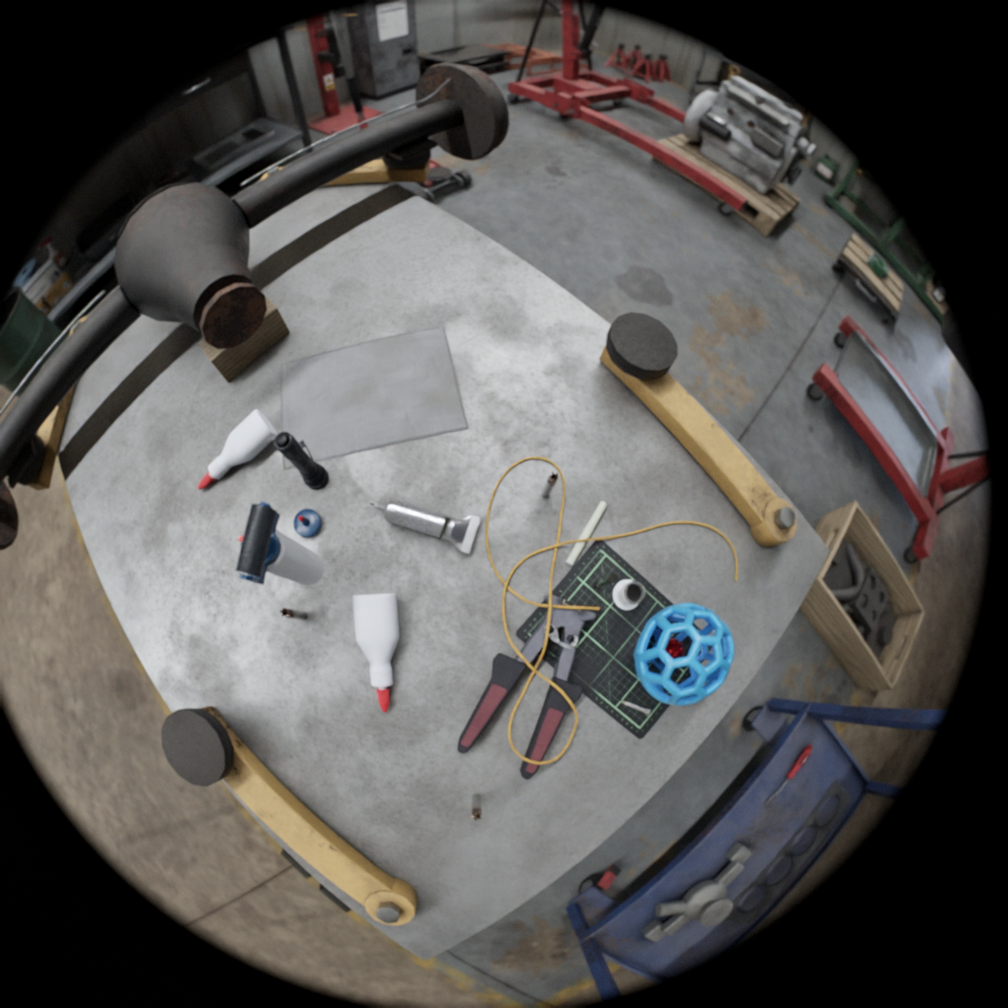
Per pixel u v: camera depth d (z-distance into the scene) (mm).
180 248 503
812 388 1429
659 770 526
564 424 668
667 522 625
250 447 614
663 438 665
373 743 537
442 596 596
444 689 561
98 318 532
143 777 1035
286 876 975
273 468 643
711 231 1741
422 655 573
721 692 556
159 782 1037
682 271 1634
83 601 1201
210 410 671
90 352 549
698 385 1465
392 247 774
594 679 564
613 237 1676
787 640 1212
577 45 1691
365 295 736
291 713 544
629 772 526
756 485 602
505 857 489
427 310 726
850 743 1085
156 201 487
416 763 531
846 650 1107
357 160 679
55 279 1369
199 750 440
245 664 560
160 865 926
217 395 679
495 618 588
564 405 677
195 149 1723
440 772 528
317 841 454
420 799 515
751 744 1116
